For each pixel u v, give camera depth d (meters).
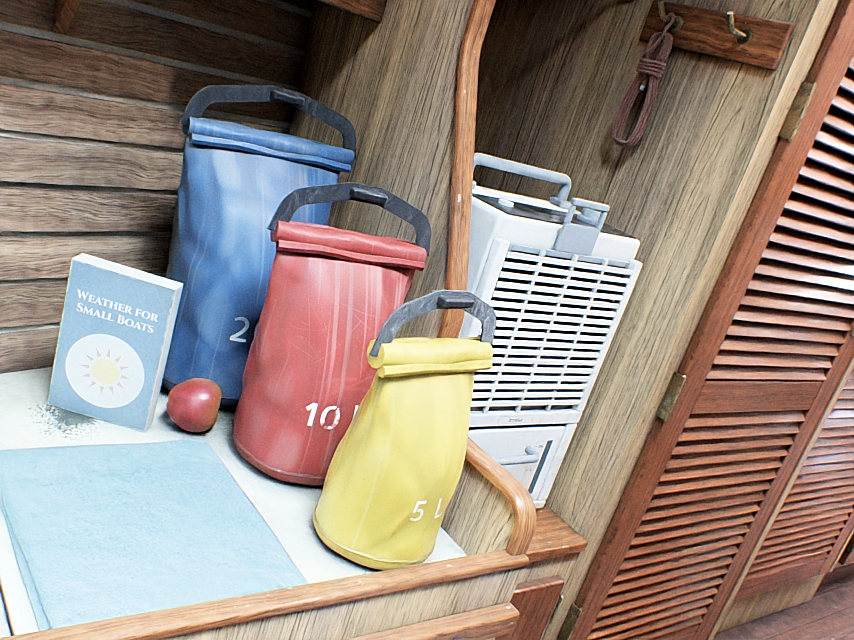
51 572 0.700
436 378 0.838
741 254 1.140
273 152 1.044
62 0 0.922
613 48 1.275
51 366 1.069
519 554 0.891
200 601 0.723
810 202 1.203
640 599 1.454
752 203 1.124
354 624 0.770
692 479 1.372
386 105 1.119
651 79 1.172
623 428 1.228
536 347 1.131
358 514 0.837
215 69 1.188
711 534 1.503
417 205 1.053
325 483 0.885
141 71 1.081
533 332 1.104
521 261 1.040
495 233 1.005
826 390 1.504
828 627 2.185
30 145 0.982
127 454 0.903
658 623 1.542
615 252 1.150
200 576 0.754
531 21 1.422
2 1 0.906
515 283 1.041
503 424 1.151
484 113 1.509
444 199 1.010
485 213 1.017
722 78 1.121
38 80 0.970
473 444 0.966
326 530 0.859
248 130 1.016
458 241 0.987
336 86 1.226
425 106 1.049
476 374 1.086
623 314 1.237
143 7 1.059
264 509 0.905
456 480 0.868
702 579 1.560
